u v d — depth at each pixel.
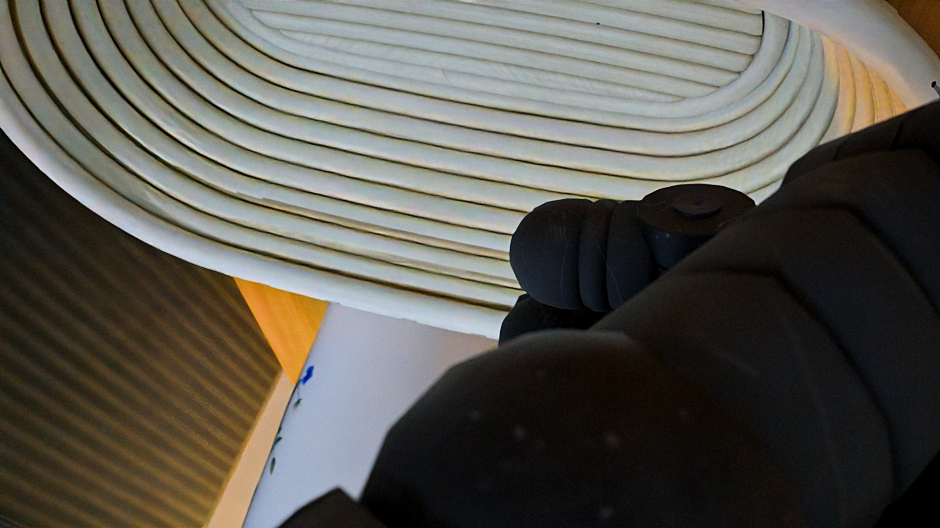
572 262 0.089
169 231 0.252
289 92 0.266
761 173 0.225
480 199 0.256
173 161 0.254
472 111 0.261
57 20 0.207
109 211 0.243
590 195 0.252
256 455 1.003
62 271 0.501
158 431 0.596
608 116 0.254
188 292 0.612
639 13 0.217
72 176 0.233
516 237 0.094
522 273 0.093
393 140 0.262
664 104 0.244
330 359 0.377
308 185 0.261
